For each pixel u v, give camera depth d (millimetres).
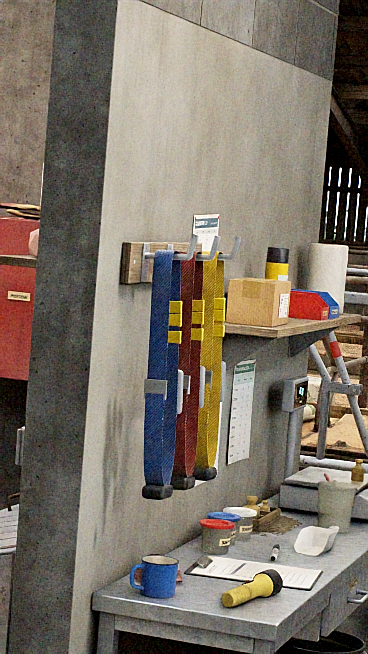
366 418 12225
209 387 3921
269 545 4307
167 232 3874
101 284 3500
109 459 3656
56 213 3496
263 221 4656
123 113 3521
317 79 5075
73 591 3529
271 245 4763
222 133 4205
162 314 3617
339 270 4982
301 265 5121
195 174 4030
